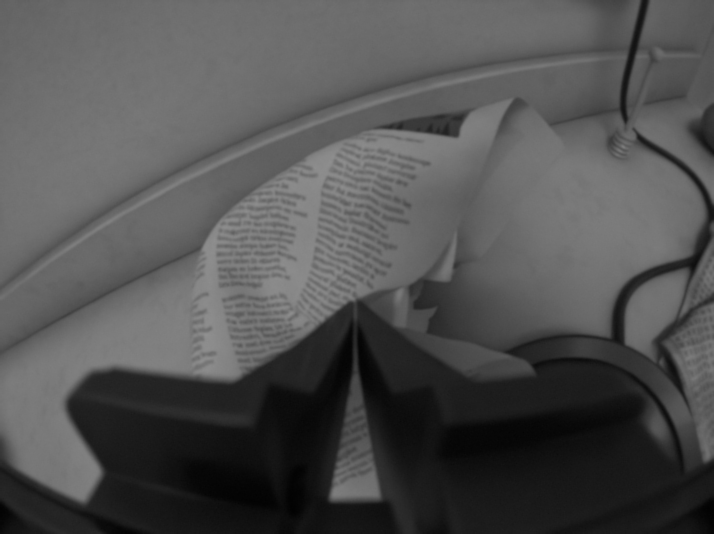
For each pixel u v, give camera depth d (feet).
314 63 0.587
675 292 0.529
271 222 0.443
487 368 0.371
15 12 0.244
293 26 0.508
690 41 0.642
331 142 0.710
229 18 0.455
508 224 0.707
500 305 0.619
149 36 0.421
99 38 0.378
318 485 0.187
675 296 0.524
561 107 0.789
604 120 0.829
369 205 0.406
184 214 0.733
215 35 0.472
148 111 0.540
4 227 0.554
